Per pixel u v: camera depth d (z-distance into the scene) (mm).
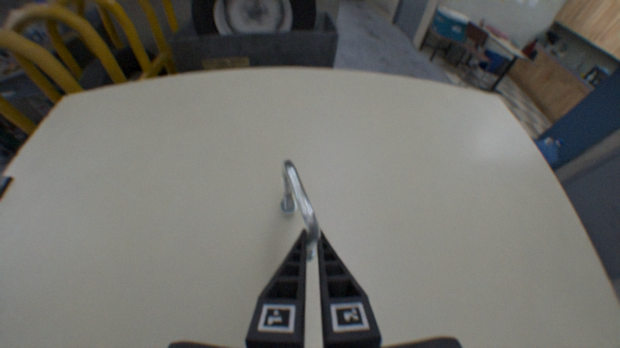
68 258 165
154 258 193
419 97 415
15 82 502
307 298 192
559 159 1305
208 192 250
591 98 940
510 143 372
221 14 848
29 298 121
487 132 380
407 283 205
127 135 291
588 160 1026
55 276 147
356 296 83
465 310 183
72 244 176
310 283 201
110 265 176
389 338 169
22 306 113
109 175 244
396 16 3334
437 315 182
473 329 168
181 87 372
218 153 286
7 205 175
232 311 176
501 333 161
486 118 413
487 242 235
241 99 356
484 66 2788
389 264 217
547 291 185
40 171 224
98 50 487
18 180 205
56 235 176
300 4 820
